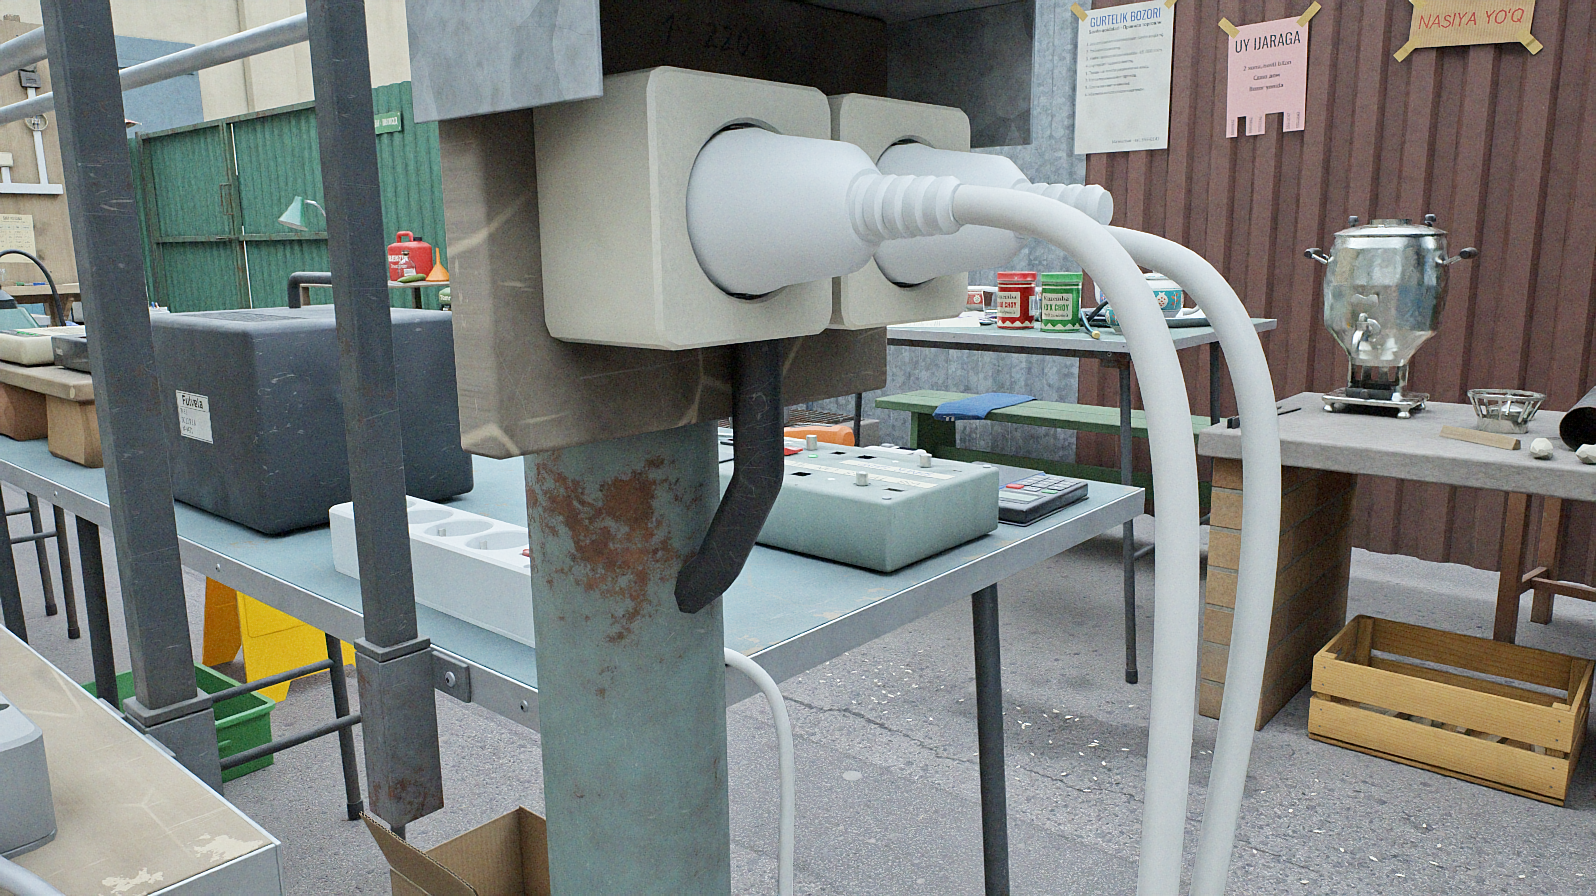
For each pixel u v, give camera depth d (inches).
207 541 30.29
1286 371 121.52
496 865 60.32
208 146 304.82
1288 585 83.55
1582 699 72.51
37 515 110.52
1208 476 128.94
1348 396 86.62
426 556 24.32
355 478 21.14
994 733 36.66
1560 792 70.55
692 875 13.34
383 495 21.09
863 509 26.32
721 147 9.08
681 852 13.16
